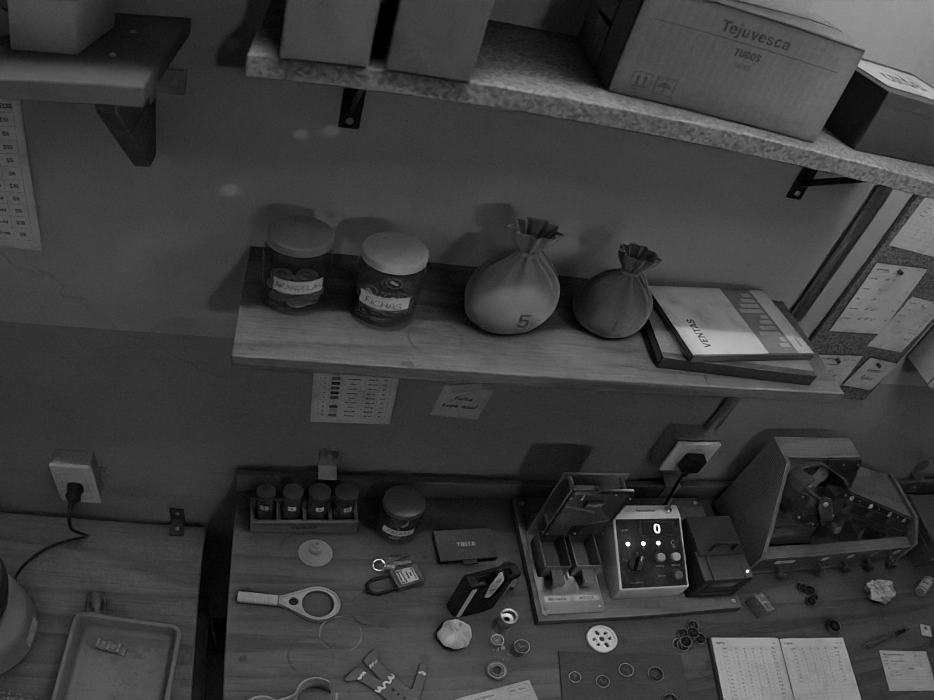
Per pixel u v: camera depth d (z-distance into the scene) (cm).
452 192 81.0
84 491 110.2
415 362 74.0
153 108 66.8
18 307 84.8
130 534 121.0
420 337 77.1
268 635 98.4
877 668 114.0
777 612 120.1
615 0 56.0
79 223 77.0
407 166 77.7
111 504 120.7
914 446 140.7
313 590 104.8
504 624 104.4
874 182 61.6
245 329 72.1
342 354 72.5
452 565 114.9
